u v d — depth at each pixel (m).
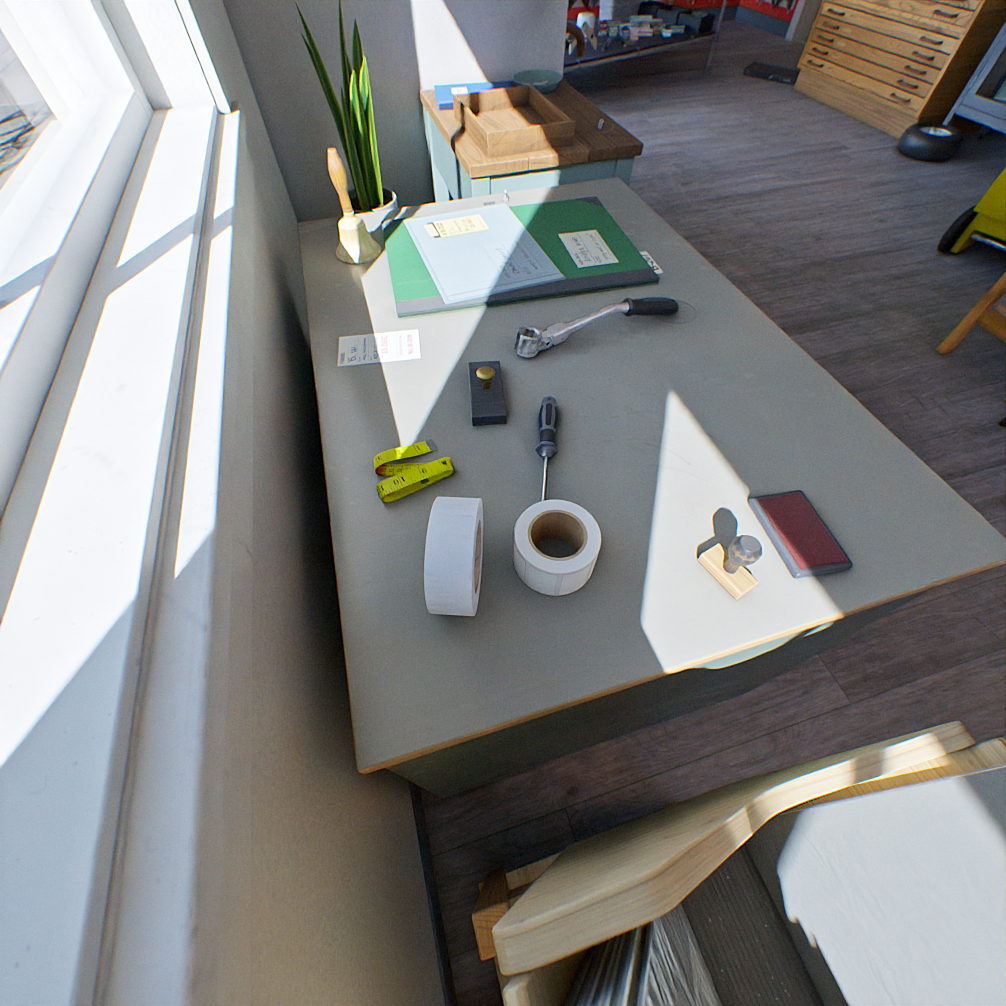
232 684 0.304
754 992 0.488
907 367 1.813
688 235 2.424
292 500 0.607
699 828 0.329
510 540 0.507
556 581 0.442
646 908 0.234
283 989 0.300
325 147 1.331
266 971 0.287
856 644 1.199
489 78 1.315
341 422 0.612
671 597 0.467
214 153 0.653
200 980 0.186
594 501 0.535
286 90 1.215
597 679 0.422
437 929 0.824
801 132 3.233
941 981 0.403
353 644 0.443
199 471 0.325
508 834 0.979
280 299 0.865
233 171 0.620
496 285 0.768
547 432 0.569
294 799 0.388
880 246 2.340
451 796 1.019
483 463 0.569
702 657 0.433
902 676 1.153
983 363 1.822
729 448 0.579
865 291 2.114
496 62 1.292
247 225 0.681
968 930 0.389
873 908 0.447
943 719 1.096
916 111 2.992
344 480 0.556
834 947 0.475
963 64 2.807
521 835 0.978
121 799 0.211
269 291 0.787
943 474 1.511
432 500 0.538
